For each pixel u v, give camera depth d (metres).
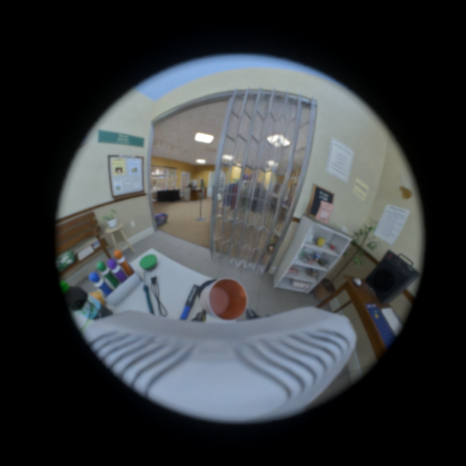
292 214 0.985
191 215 3.042
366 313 0.193
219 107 0.860
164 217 2.074
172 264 0.392
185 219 2.669
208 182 7.321
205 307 0.135
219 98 0.441
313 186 0.739
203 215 3.206
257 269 1.453
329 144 0.467
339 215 0.775
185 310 0.230
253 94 0.368
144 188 1.209
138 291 0.222
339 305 0.735
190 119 1.136
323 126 0.382
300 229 0.895
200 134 1.918
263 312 0.862
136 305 0.178
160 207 3.485
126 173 0.743
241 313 0.140
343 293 0.762
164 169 4.263
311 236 0.816
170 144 2.282
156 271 0.329
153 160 3.248
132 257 1.016
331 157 0.529
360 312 0.244
